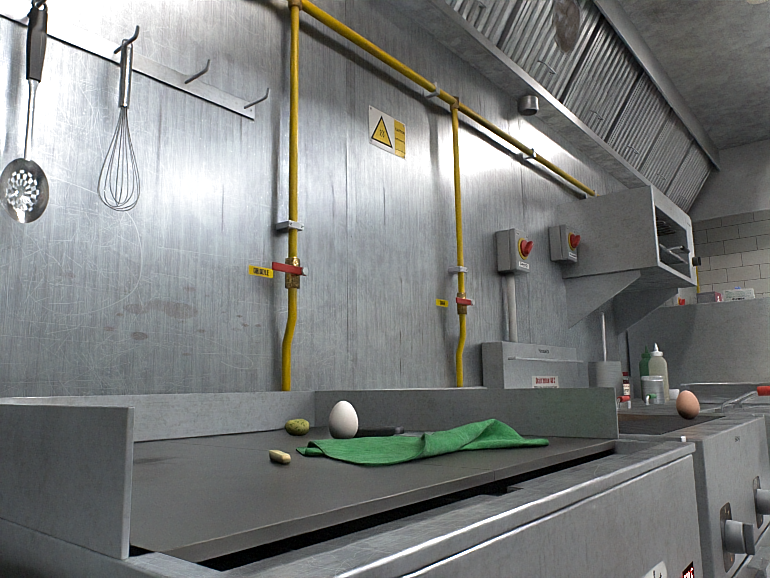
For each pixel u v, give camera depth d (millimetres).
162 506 397
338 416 833
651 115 2872
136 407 895
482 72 1966
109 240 923
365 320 1376
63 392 845
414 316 1528
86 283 888
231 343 1079
